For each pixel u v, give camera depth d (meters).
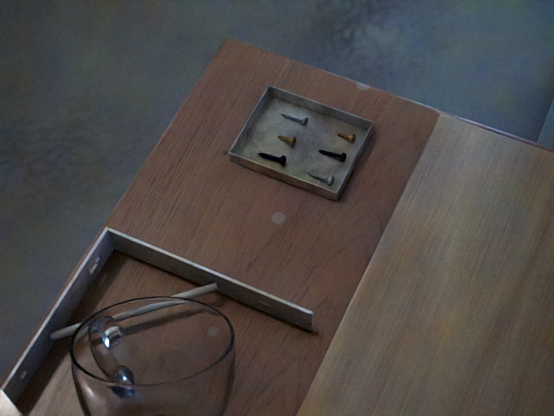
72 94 1.761
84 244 1.592
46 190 1.651
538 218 0.749
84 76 1.783
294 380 0.702
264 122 0.826
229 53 0.869
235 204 0.784
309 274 0.748
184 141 0.819
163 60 1.798
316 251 0.759
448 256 0.733
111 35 1.835
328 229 0.769
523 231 0.743
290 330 0.723
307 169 0.799
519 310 0.708
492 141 0.788
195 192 0.791
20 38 1.837
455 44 1.800
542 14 1.834
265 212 0.779
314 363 0.709
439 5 1.853
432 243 0.739
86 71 1.789
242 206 0.783
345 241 0.763
